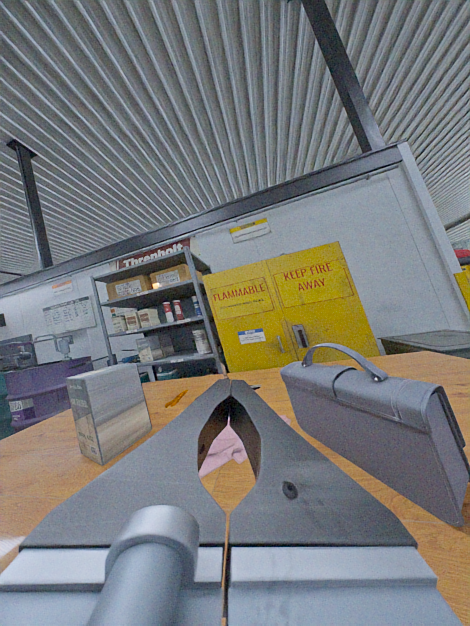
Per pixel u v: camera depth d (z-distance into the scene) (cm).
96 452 37.4
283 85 233.5
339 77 146.1
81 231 449.3
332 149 340.4
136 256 187.2
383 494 22.2
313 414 32.4
